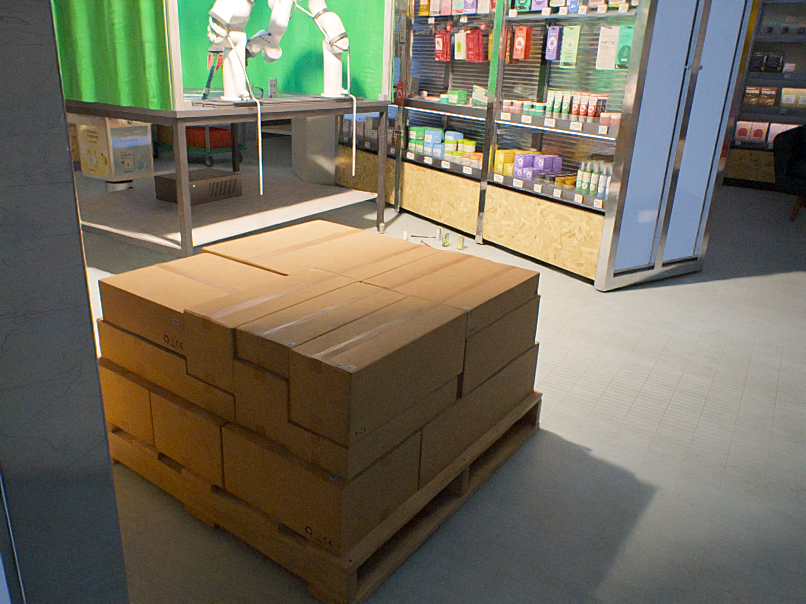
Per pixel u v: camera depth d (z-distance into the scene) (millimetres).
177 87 2530
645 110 2957
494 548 1458
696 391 2223
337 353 1209
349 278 1627
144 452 1571
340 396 1165
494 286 1620
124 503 1546
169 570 1354
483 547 1459
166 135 6280
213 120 2733
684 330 2746
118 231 2972
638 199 3131
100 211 3306
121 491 1588
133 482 1622
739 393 2223
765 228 4669
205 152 5983
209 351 1368
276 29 3212
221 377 1368
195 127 6294
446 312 1434
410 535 1457
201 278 1609
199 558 1389
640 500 1644
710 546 1495
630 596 1342
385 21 3676
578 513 1586
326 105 3337
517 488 1669
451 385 1470
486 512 1574
